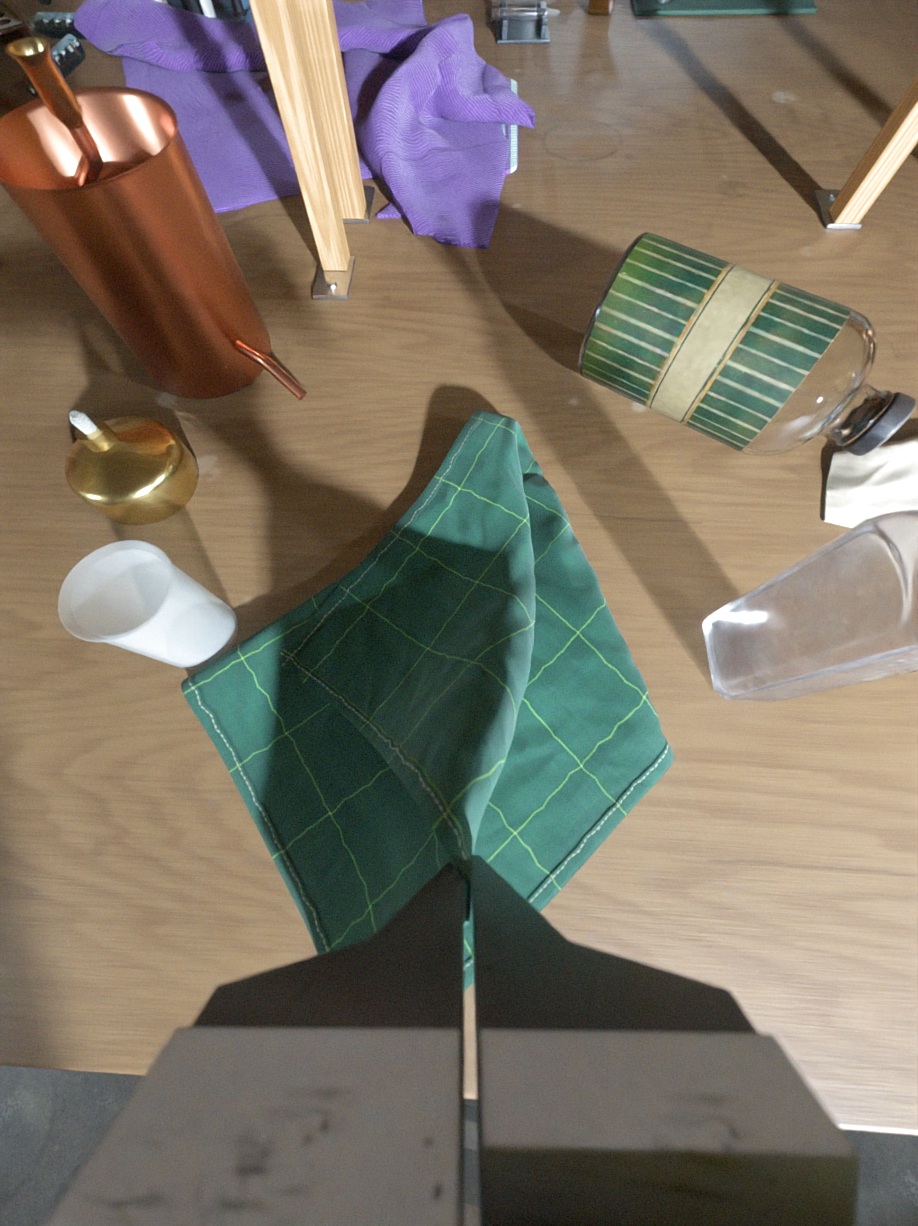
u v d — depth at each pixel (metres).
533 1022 0.055
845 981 0.172
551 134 0.399
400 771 0.139
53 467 0.269
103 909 0.184
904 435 0.269
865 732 0.205
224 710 0.206
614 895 0.183
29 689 0.218
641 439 0.271
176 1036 0.052
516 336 0.305
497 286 0.325
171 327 0.242
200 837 0.193
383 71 0.403
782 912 0.180
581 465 0.264
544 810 0.194
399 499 0.257
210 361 0.266
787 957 0.175
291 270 0.334
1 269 0.339
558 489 0.258
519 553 0.220
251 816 0.196
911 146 0.298
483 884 0.095
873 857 0.187
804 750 0.203
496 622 0.190
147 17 0.456
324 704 0.211
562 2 0.499
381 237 0.348
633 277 0.221
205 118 0.412
